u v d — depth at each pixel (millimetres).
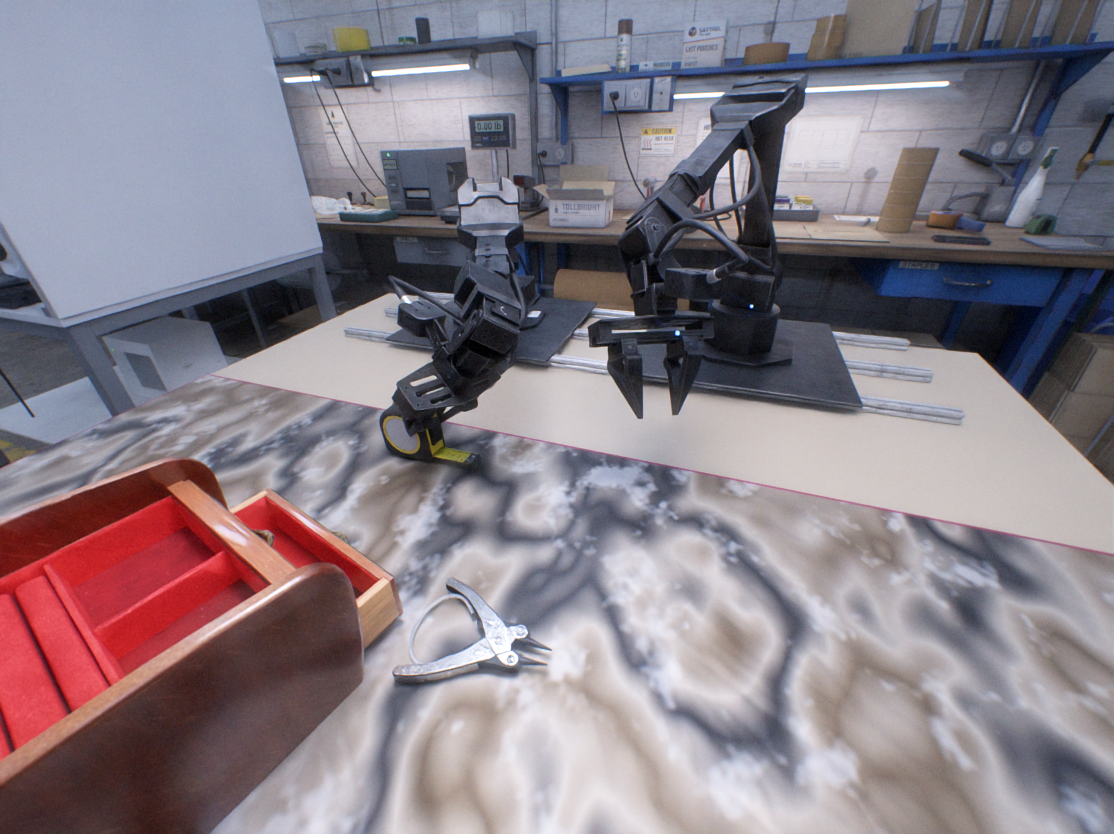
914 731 351
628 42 2007
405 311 550
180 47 1376
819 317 2477
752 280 838
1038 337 1616
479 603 441
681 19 2055
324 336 1089
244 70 1561
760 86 633
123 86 1265
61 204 1186
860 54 1811
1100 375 1517
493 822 310
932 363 895
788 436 693
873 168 2092
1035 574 470
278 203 1759
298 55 2525
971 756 336
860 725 355
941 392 797
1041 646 406
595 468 635
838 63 1729
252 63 1583
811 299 2446
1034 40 1706
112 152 1266
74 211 1211
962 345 2322
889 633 419
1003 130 1894
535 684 387
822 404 766
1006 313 2196
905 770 330
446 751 346
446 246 2228
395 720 365
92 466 664
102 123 1236
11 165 1093
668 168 2363
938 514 547
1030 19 1553
